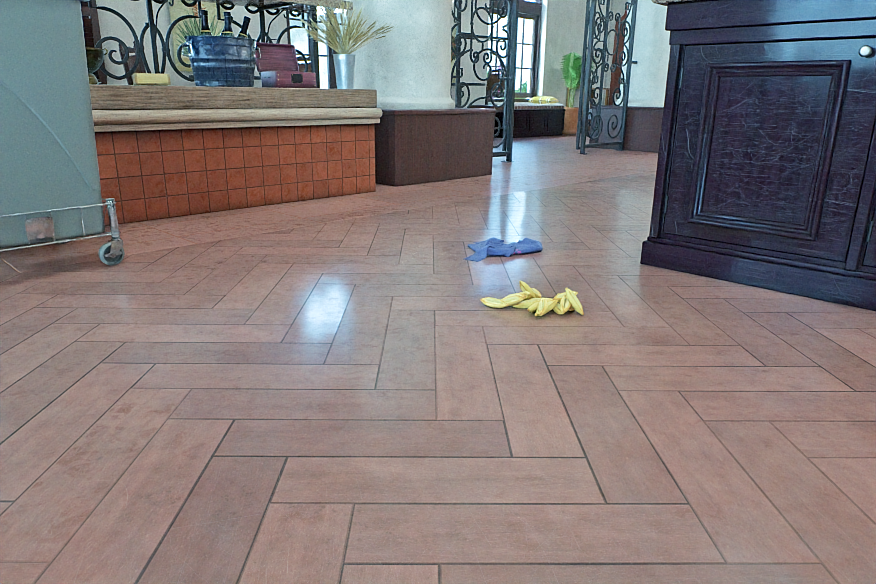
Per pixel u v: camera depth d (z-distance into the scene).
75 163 2.017
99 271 2.102
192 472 0.992
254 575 0.781
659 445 1.085
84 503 0.913
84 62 1.977
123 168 2.822
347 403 1.221
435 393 1.266
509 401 1.236
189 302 1.800
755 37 1.867
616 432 1.126
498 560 0.811
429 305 1.798
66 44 1.922
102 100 2.682
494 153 5.600
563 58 10.292
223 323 1.639
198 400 1.226
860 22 1.681
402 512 0.903
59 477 0.974
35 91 1.885
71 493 0.936
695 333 1.605
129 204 2.875
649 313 1.751
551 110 9.596
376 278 2.057
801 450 1.073
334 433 1.112
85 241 2.524
